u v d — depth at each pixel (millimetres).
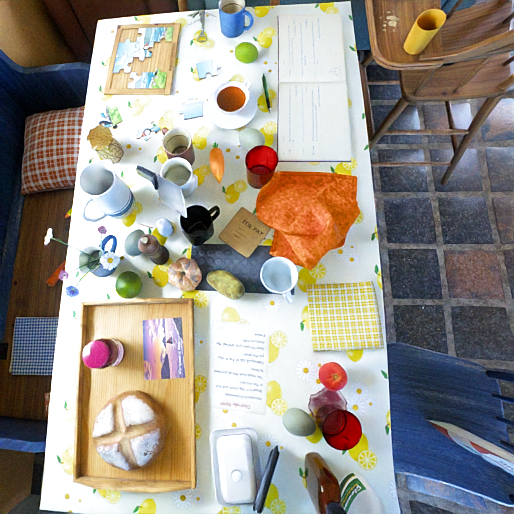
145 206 1014
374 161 1747
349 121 997
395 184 1704
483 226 1602
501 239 1579
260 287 913
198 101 1069
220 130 1042
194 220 970
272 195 962
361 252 906
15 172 1458
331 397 833
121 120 1088
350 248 912
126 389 890
